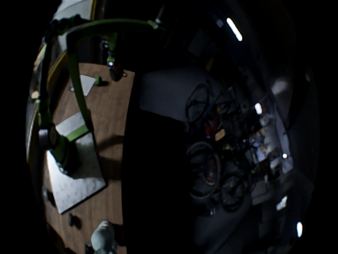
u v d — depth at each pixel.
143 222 0.976
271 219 1.751
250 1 0.402
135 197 1.062
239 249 1.403
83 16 0.347
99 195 0.334
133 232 0.854
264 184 2.229
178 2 3.586
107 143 0.455
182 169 1.549
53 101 0.261
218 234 1.382
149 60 2.261
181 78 2.673
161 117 1.763
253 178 3.256
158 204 1.174
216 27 4.763
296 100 0.615
